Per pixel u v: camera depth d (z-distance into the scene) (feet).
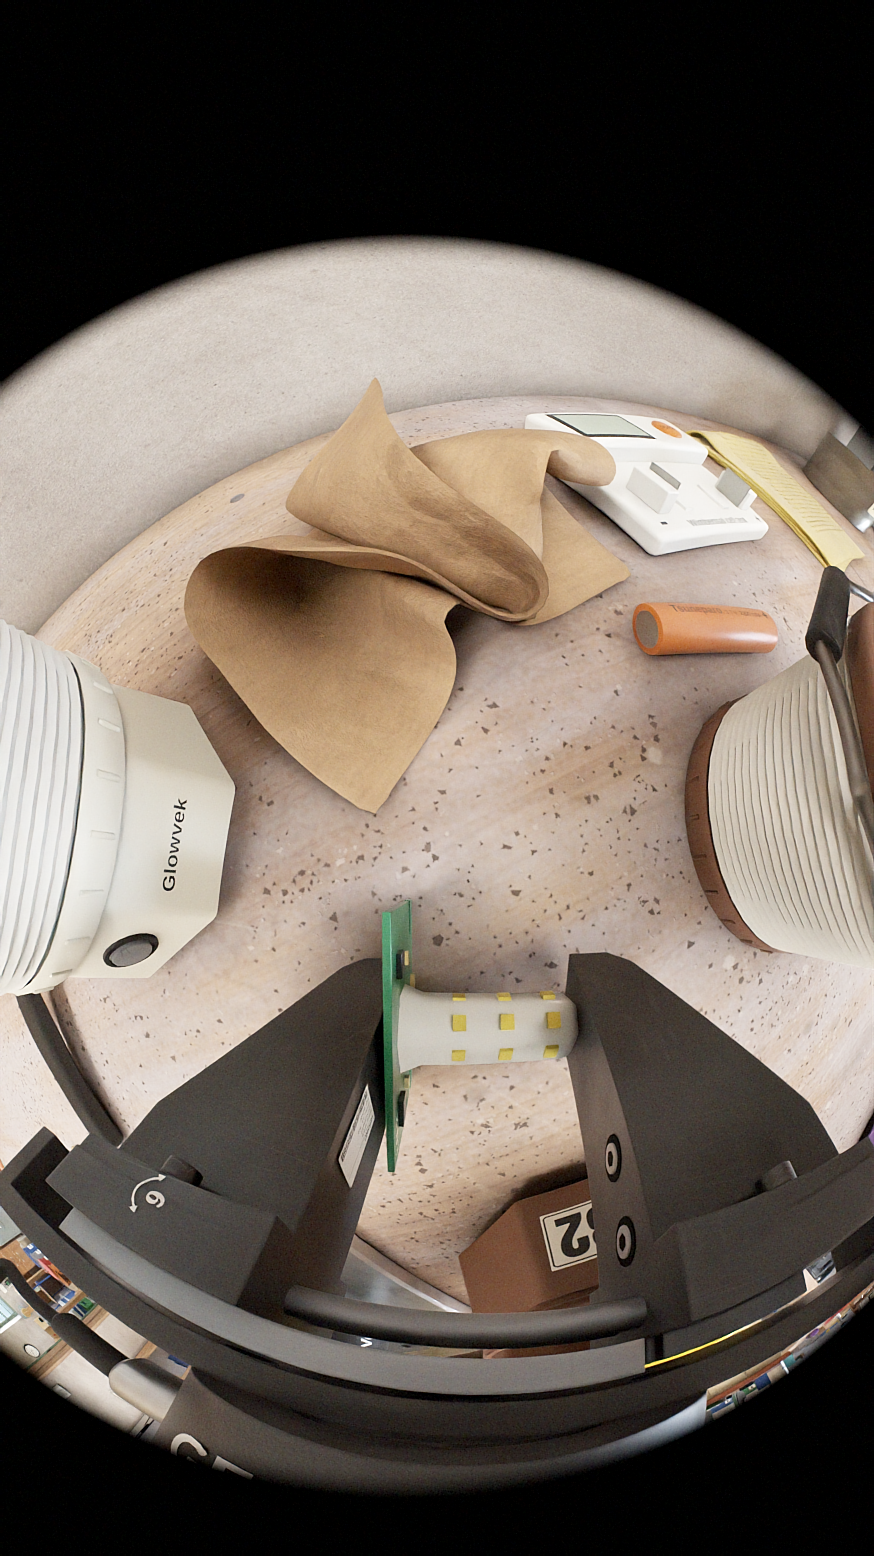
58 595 0.444
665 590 0.338
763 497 0.294
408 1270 0.344
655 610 0.282
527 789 0.352
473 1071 0.349
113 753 0.206
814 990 0.299
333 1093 0.182
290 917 0.373
